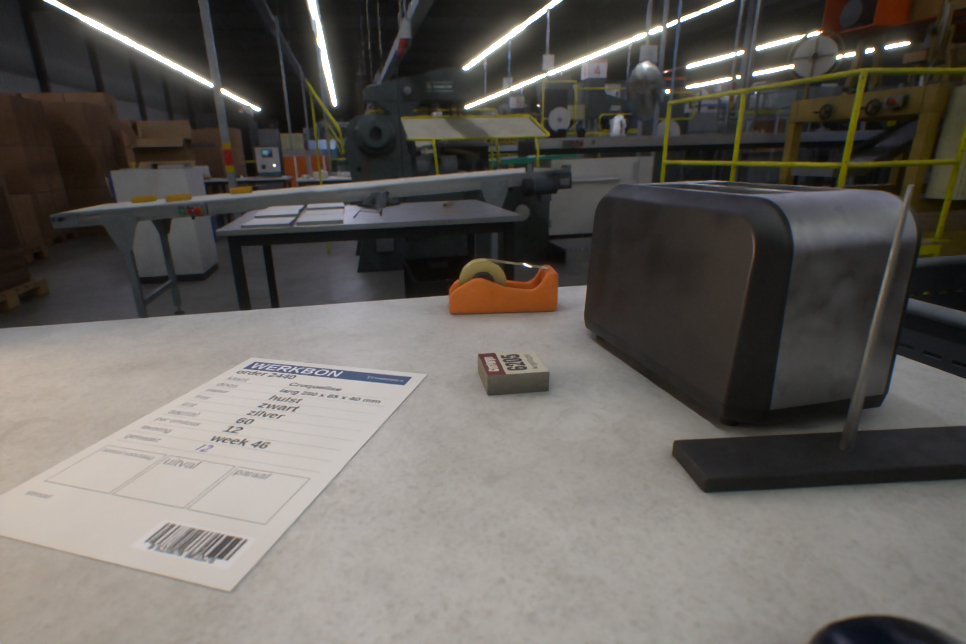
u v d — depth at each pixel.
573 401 0.478
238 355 0.613
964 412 0.439
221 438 0.430
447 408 0.471
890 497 0.337
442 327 0.691
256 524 0.328
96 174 8.066
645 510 0.332
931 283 1.278
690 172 12.046
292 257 5.985
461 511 0.335
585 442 0.410
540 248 5.367
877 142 4.256
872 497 0.338
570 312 0.740
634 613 0.258
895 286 0.391
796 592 0.268
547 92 11.248
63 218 3.035
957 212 4.690
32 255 6.093
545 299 0.737
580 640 0.245
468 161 5.249
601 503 0.339
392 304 0.804
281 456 0.402
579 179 5.690
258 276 5.069
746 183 0.528
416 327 0.694
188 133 9.443
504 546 0.305
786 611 0.257
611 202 0.558
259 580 0.285
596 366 0.553
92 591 0.281
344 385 0.523
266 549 0.307
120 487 0.369
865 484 0.351
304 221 2.178
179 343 0.659
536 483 0.362
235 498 0.354
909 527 0.311
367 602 0.269
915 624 0.188
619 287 0.551
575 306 0.767
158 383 0.542
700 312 0.430
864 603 0.260
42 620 0.264
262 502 0.349
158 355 0.620
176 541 0.315
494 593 0.272
